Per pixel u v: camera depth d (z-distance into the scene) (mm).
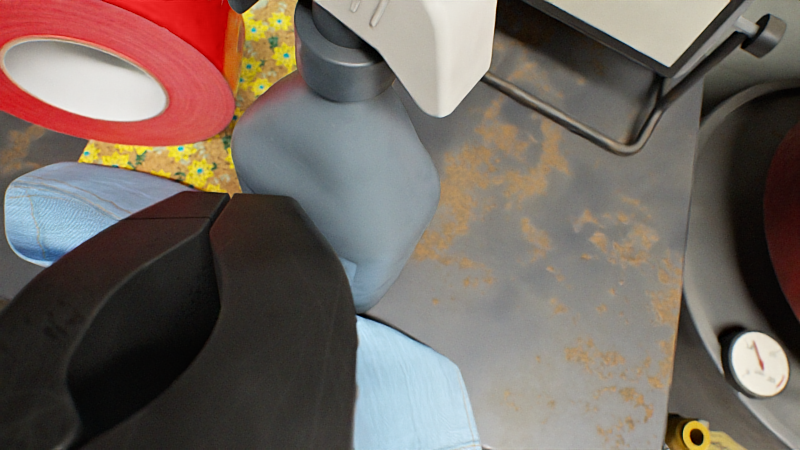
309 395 85
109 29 250
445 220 383
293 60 402
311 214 222
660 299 386
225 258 113
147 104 329
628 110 435
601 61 446
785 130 676
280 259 114
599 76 441
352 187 200
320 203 215
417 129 403
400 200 215
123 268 107
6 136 359
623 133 427
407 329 355
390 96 191
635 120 432
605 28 348
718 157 649
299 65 163
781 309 596
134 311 109
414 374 328
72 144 364
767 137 669
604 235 396
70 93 322
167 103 309
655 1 321
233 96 302
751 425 565
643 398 362
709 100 897
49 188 289
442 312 362
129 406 112
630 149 411
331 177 200
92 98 328
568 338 368
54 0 233
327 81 158
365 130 185
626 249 395
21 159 356
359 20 133
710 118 646
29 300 97
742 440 601
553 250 387
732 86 854
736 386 538
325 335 95
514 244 385
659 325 380
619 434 352
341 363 91
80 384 91
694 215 619
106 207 268
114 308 102
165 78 287
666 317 383
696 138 436
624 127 429
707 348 554
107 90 333
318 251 119
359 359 305
